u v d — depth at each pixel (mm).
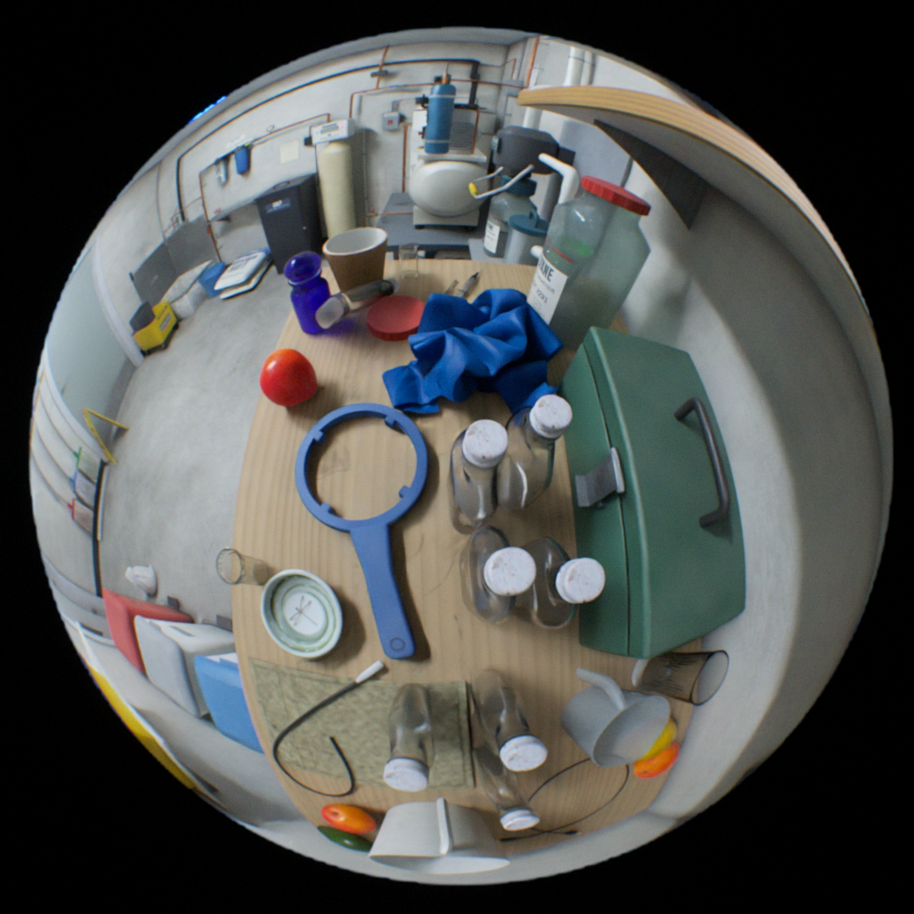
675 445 245
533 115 350
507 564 169
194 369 1445
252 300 1726
